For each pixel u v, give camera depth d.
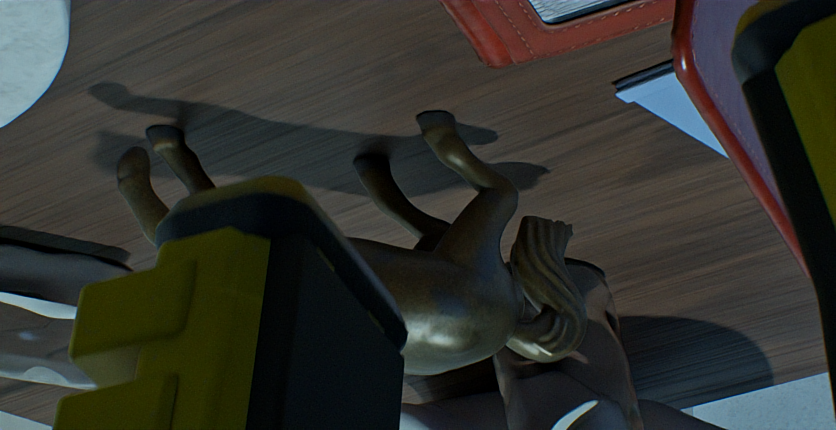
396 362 0.162
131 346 0.150
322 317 0.151
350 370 0.153
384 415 0.157
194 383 0.144
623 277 0.610
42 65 0.441
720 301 0.630
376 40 0.470
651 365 0.684
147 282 0.152
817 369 0.692
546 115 0.508
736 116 0.343
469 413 0.666
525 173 0.539
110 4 0.452
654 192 0.552
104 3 0.452
